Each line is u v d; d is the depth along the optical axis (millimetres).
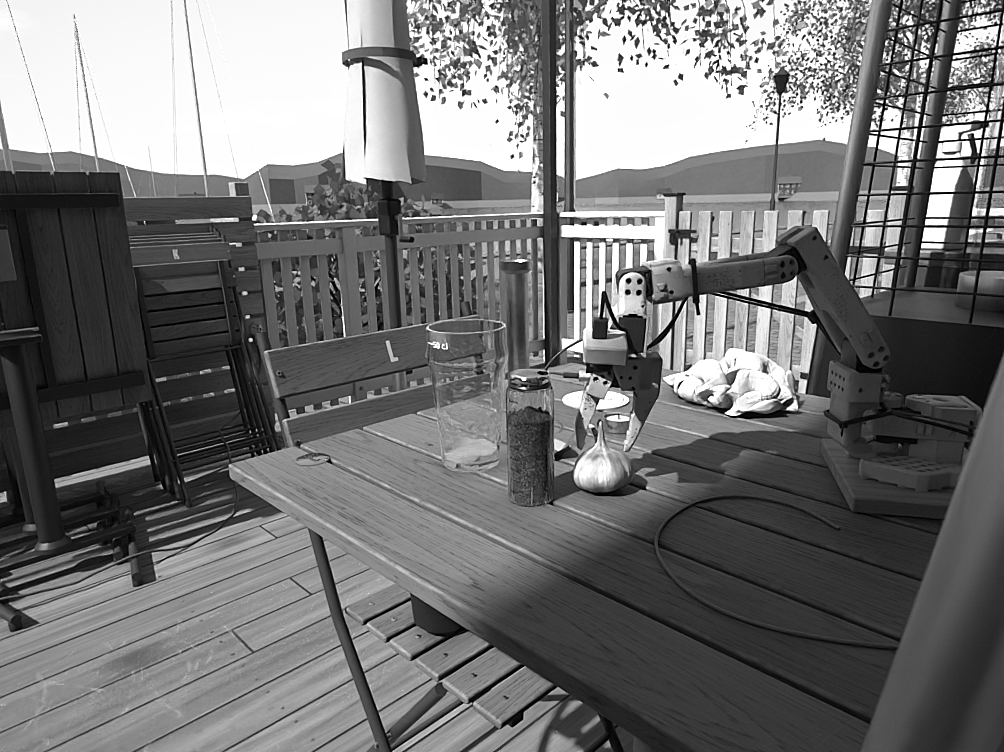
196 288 2554
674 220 3550
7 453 2121
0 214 1824
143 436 2671
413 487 690
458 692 817
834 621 457
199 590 1881
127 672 1554
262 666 1563
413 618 937
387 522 615
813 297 642
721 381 901
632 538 576
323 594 1848
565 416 906
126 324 2090
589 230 4015
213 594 1860
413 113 2526
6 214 1832
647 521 605
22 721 1412
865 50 986
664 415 900
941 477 615
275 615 1758
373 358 1083
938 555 144
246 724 1389
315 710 1423
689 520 605
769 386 870
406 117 2495
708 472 710
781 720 372
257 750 1322
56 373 1986
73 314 1987
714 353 3530
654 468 724
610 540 573
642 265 647
